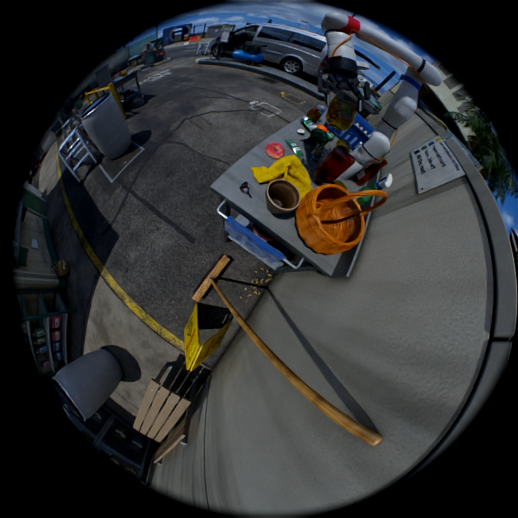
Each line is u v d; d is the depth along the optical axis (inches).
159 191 46.89
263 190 21.01
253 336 17.61
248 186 20.47
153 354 39.46
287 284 39.54
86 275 32.38
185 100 52.27
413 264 10.79
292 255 52.27
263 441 9.13
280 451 6.76
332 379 11.18
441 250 7.90
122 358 33.73
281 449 6.98
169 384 38.81
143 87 40.02
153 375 37.39
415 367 5.38
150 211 45.39
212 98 57.46
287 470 3.93
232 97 61.33
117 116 20.30
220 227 52.58
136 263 42.24
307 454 5.13
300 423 9.10
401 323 8.99
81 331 26.08
